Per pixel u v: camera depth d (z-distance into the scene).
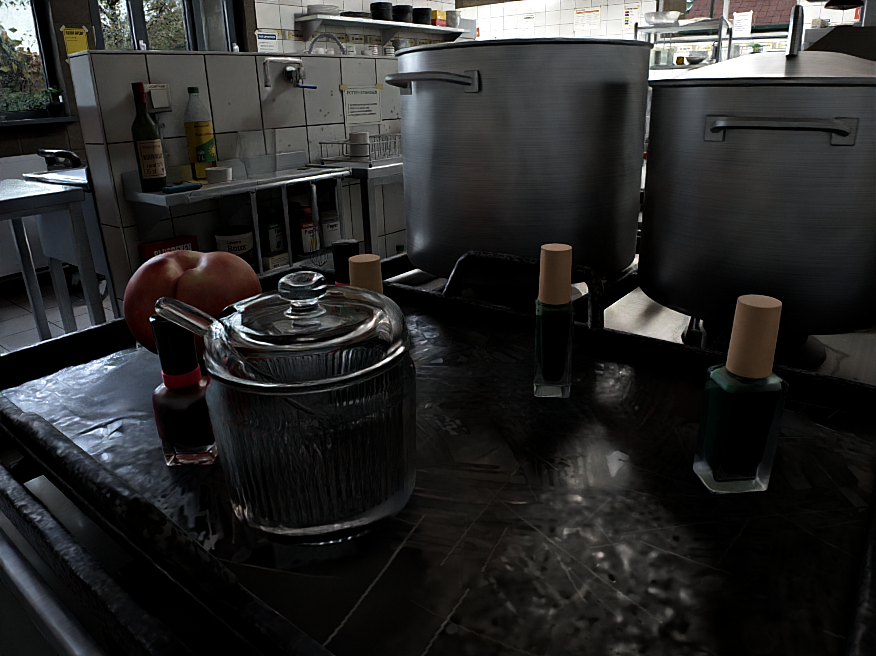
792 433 0.330
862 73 0.425
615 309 0.725
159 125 1.825
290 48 5.170
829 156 0.436
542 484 0.296
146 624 0.234
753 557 0.243
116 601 0.246
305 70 2.234
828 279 0.467
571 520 0.270
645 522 0.267
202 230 2.036
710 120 0.464
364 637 0.213
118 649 0.260
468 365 0.429
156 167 1.719
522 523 0.269
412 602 0.228
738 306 0.260
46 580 0.330
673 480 0.295
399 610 0.225
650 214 0.566
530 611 0.222
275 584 0.238
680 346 0.414
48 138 3.843
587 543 0.256
